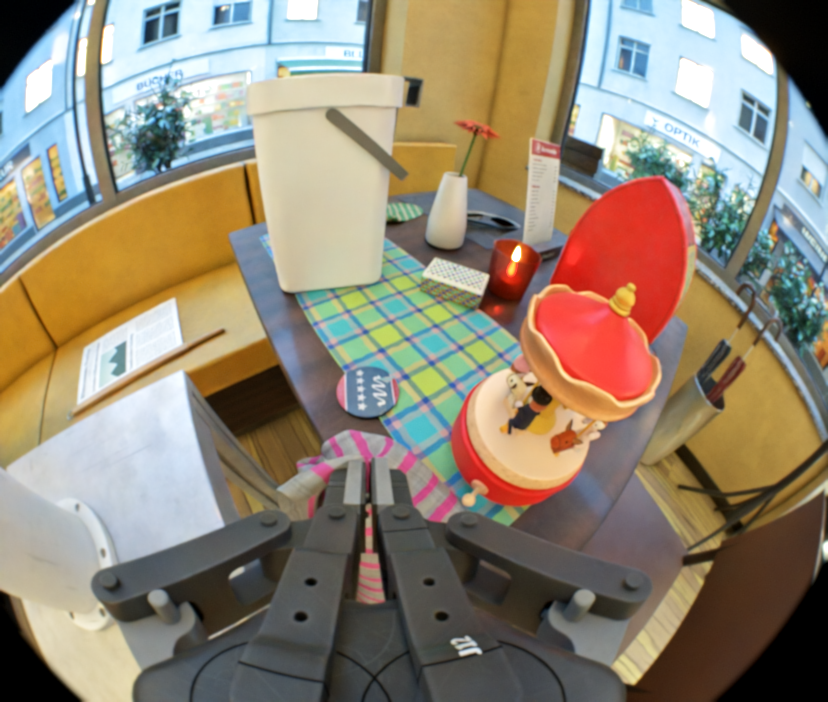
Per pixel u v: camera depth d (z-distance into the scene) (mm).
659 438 868
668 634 372
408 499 90
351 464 106
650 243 258
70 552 68
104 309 666
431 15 644
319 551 52
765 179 307
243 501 801
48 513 68
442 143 1157
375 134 237
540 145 369
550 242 491
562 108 977
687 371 874
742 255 565
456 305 372
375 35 745
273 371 811
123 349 601
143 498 150
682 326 421
